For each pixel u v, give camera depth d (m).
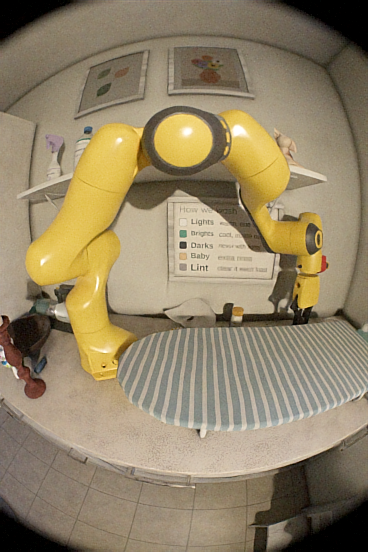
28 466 0.286
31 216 0.648
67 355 0.459
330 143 0.383
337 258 0.548
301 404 0.197
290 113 0.377
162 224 0.605
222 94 0.390
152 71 0.368
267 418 0.191
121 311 0.747
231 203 0.534
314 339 0.359
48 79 0.331
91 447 0.199
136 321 0.687
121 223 0.619
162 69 0.361
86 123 0.481
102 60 0.318
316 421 0.210
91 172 0.207
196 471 0.171
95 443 0.211
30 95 0.367
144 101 0.438
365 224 0.438
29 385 0.279
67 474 0.381
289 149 0.339
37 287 0.740
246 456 0.188
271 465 0.151
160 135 0.149
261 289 0.639
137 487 0.426
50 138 0.375
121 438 0.236
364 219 0.439
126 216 0.608
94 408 0.299
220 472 0.163
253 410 0.213
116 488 0.392
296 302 0.456
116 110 0.457
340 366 0.244
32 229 0.670
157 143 0.156
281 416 0.187
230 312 0.687
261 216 0.381
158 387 0.277
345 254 0.534
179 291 0.682
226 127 0.181
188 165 0.179
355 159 0.370
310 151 0.426
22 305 0.627
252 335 0.417
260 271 0.607
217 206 0.553
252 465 0.164
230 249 0.596
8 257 0.537
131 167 0.231
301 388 0.230
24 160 0.495
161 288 0.686
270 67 0.277
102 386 0.369
